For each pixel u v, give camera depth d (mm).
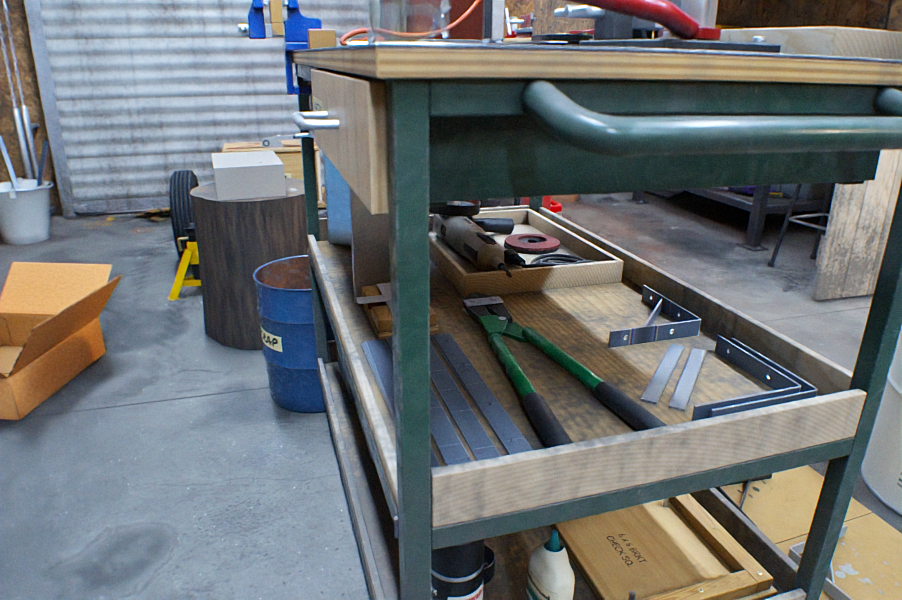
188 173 2586
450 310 1015
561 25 1252
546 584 712
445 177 500
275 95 3639
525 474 574
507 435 673
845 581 1081
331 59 622
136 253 2869
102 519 1221
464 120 488
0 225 2953
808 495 1305
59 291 1903
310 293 1482
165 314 2200
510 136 504
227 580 1086
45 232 3068
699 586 812
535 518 597
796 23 709
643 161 547
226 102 3567
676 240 3153
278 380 1593
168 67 3422
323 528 1215
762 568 840
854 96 538
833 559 1131
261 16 1102
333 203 1329
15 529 1184
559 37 783
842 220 2250
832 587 1045
